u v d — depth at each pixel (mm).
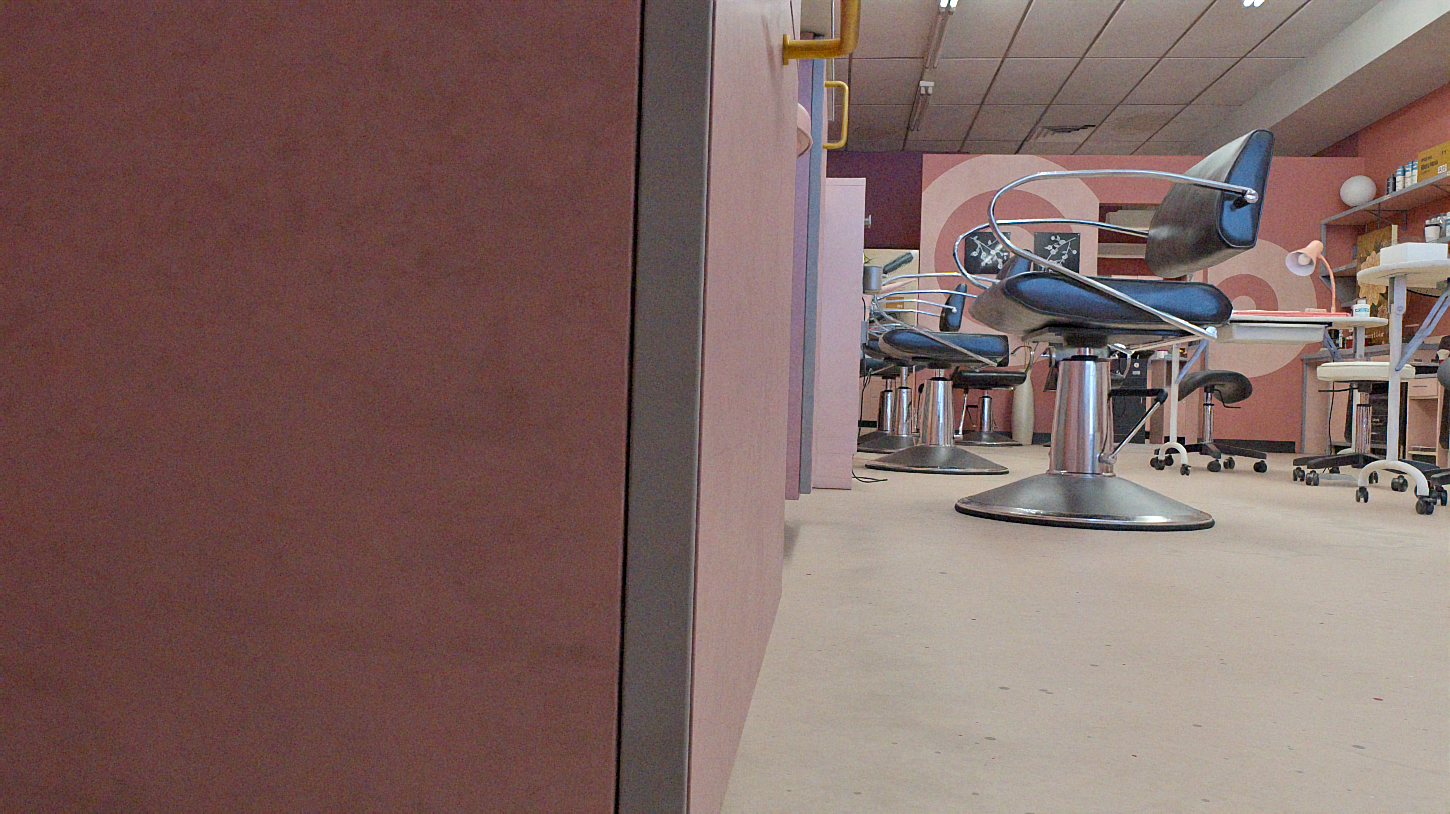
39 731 264
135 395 261
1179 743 712
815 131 1553
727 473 308
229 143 258
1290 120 8004
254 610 257
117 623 261
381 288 253
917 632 1049
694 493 245
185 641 259
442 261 251
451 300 251
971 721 750
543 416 248
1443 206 7004
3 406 266
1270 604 1272
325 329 255
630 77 246
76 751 263
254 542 257
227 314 258
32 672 264
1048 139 10069
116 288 262
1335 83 7115
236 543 257
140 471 261
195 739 259
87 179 263
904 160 10769
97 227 263
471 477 250
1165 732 736
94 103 263
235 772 257
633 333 252
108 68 262
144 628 260
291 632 256
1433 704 829
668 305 246
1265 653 999
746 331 357
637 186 251
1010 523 2141
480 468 250
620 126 246
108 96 262
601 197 247
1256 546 1872
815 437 1791
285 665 256
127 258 261
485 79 250
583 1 247
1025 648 991
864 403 14095
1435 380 5668
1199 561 1647
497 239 250
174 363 260
